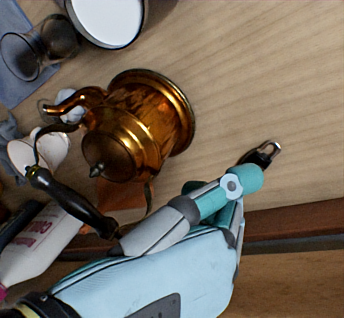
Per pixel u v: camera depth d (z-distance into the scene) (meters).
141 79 0.406
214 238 0.177
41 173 0.318
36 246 0.556
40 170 0.319
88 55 0.433
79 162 0.592
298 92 0.340
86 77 0.459
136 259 0.161
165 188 0.530
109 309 0.142
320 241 0.378
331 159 0.370
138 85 0.401
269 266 0.373
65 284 0.149
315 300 0.303
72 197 0.318
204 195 0.194
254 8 0.309
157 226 0.173
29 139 0.504
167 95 0.401
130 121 0.355
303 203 0.426
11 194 0.810
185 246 0.170
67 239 0.604
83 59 0.441
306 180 0.402
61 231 0.595
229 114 0.394
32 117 0.572
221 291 0.182
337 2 0.274
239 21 0.323
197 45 0.358
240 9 0.315
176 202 0.187
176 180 0.507
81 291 0.145
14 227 0.701
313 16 0.290
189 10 0.338
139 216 0.612
